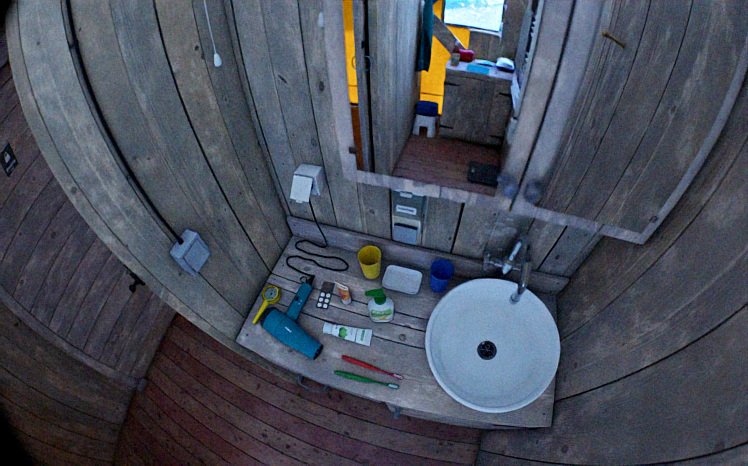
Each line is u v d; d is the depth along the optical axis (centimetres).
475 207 71.2
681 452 15.5
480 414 63.2
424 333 79.9
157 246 43.8
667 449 18.7
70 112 17.7
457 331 77.4
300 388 129.6
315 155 72.2
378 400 72.5
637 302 43.7
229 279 70.5
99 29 16.9
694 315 26.2
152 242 42.3
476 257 86.4
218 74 50.1
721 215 23.8
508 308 80.1
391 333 79.7
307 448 107.2
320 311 83.3
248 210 75.0
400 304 86.1
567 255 74.8
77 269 68.9
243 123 64.3
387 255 94.3
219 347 138.7
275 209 89.4
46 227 48.1
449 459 106.9
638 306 42.9
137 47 26.8
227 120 58.2
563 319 77.5
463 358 72.5
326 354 74.2
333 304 85.2
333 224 93.5
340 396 128.8
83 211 24.5
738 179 19.8
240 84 58.5
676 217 35.9
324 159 72.5
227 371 129.5
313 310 83.4
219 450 95.8
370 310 76.4
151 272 42.5
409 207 67.5
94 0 12.5
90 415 56.3
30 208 36.9
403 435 116.1
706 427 13.7
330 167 74.1
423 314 84.0
